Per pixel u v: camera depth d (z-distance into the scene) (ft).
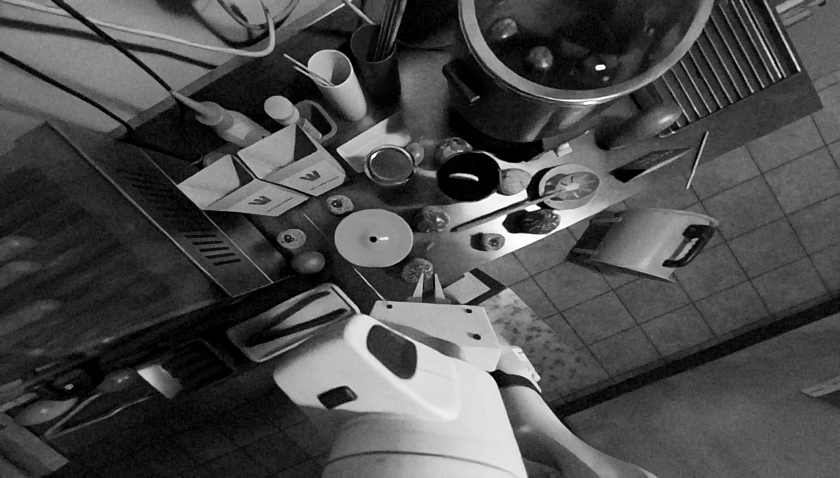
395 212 1.436
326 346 0.288
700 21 0.716
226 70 0.981
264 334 1.588
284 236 1.376
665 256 3.022
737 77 1.227
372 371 0.272
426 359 0.332
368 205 1.429
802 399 3.385
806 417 3.206
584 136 1.349
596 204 1.418
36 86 0.799
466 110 1.036
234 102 1.131
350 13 0.982
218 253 1.028
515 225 1.444
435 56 1.281
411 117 1.243
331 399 0.292
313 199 1.425
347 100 1.133
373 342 0.294
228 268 1.015
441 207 1.428
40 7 0.599
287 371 0.318
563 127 0.981
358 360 0.275
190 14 0.806
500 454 0.251
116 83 0.897
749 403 3.604
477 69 0.792
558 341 1.866
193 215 1.063
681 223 2.969
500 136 1.093
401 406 0.270
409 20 1.146
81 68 0.809
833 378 3.423
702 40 1.198
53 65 0.769
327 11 0.940
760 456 3.069
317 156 0.940
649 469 3.424
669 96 1.296
